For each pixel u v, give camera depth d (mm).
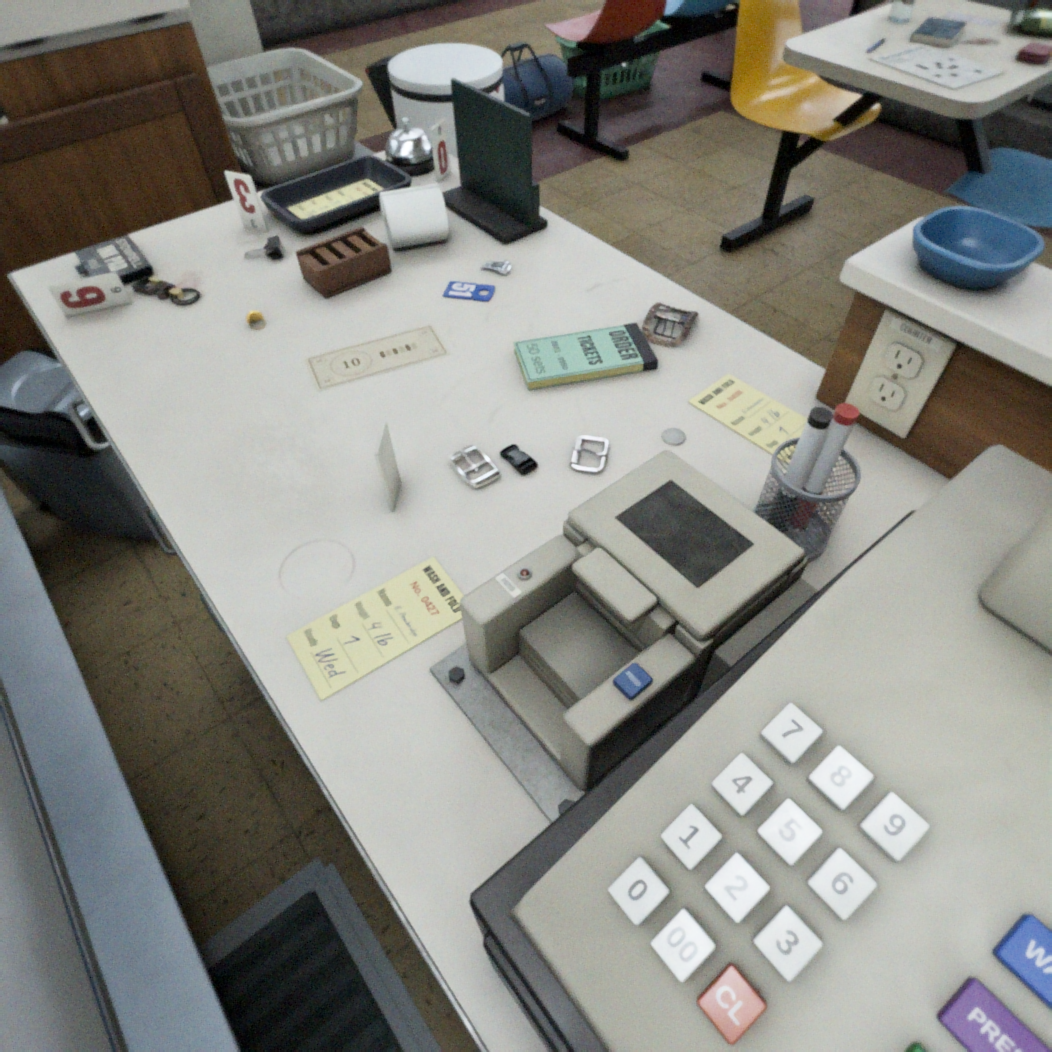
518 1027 401
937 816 301
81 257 921
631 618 445
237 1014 1160
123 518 1738
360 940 1227
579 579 517
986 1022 262
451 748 506
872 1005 278
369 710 525
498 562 612
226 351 811
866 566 360
